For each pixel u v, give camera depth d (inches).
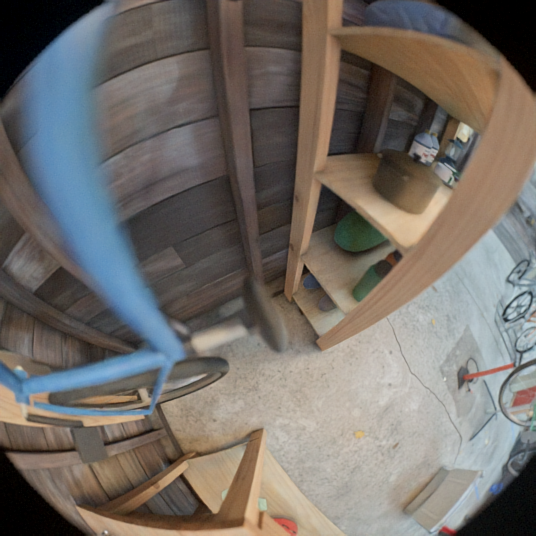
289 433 31.90
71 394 6.08
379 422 30.89
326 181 16.82
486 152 3.08
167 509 9.60
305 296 44.95
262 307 9.13
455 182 22.19
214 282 37.87
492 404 20.09
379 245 32.31
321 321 41.42
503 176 2.77
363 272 29.09
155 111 10.25
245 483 11.02
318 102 11.17
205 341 10.39
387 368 38.60
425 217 14.24
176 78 8.44
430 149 19.22
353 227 26.86
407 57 3.99
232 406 35.71
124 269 3.49
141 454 18.66
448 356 36.95
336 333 30.60
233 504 7.08
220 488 18.85
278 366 41.10
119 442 14.68
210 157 17.72
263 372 40.36
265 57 9.53
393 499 13.92
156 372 11.15
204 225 25.32
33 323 11.61
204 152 16.84
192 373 13.91
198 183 19.69
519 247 48.63
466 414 23.60
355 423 31.82
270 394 37.42
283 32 6.83
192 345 9.72
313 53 7.19
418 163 12.01
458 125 18.76
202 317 45.15
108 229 2.61
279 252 41.62
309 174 18.49
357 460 25.68
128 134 10.48
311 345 43.63
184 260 28.40
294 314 48.20
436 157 30.67
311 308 43.23
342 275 28.87
